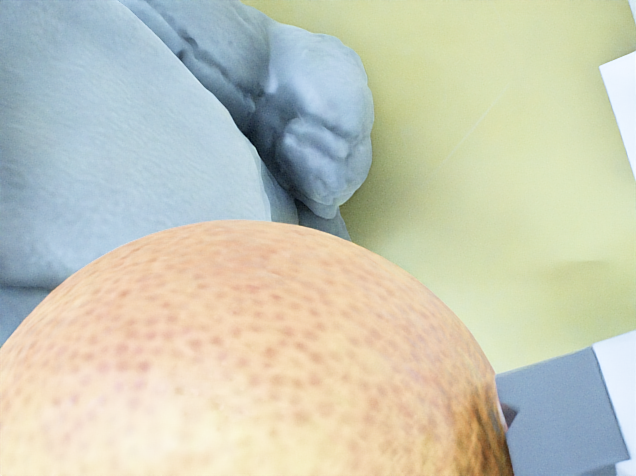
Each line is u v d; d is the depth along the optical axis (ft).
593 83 1.051
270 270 0.289
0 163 0.566
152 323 0.267
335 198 0.983
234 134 0.738
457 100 1.082
